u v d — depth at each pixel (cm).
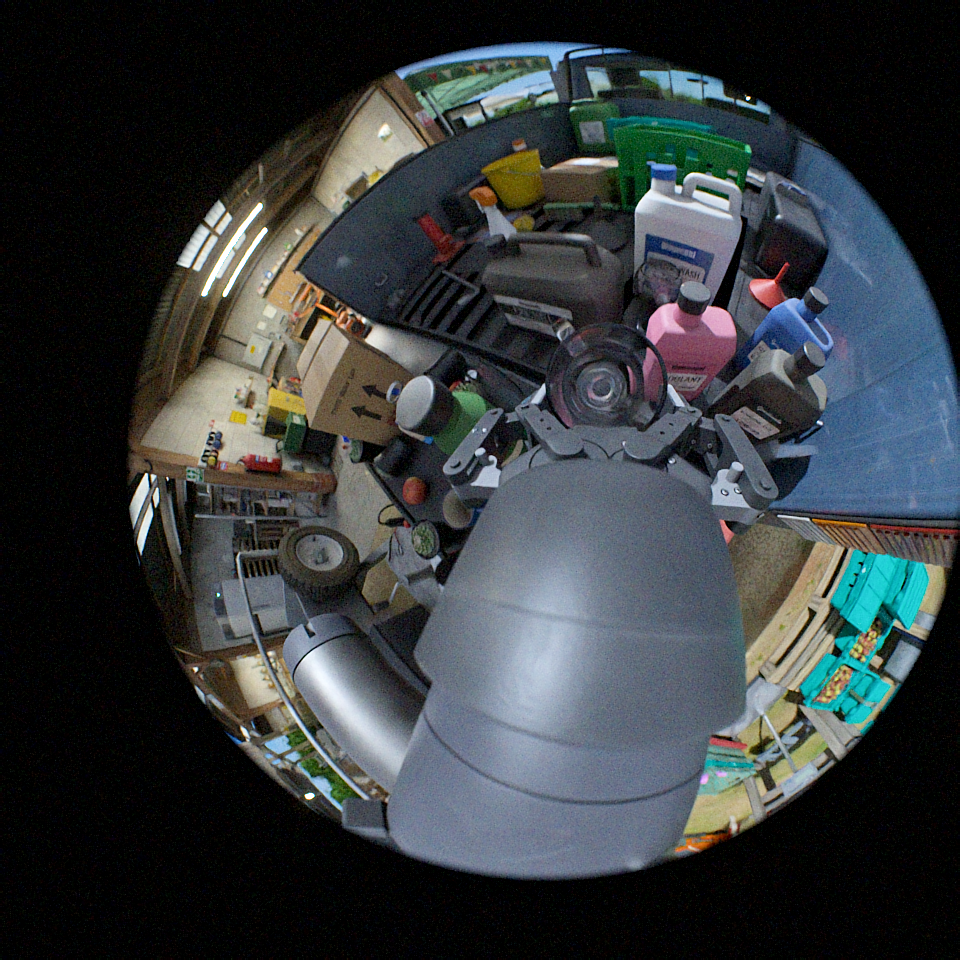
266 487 120.4
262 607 134.1
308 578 60.1
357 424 44.9
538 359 47.1
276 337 212.7
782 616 73.5
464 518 45.4
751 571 87.7
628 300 42.9
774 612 76.5
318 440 194.4
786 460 26.9
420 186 46.3
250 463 99.5
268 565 207.9
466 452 9.6
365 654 7.3
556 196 54.5
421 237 68.1
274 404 150.4
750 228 33.1
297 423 160.3
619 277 29.8
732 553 93.4
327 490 193.5
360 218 40.1
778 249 23.5
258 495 121.0
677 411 10.0
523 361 48.6
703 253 22.4
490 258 59.5
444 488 51.4
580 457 7.6
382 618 79.7
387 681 6.5
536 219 57.9
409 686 7.3
